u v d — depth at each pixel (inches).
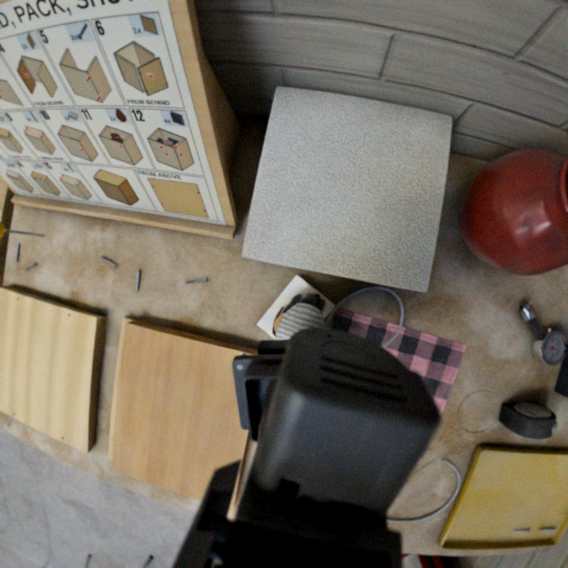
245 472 16.51
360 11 7.95
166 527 50.67
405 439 3.14
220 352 15.78
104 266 17.70
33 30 7.22
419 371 15.79
